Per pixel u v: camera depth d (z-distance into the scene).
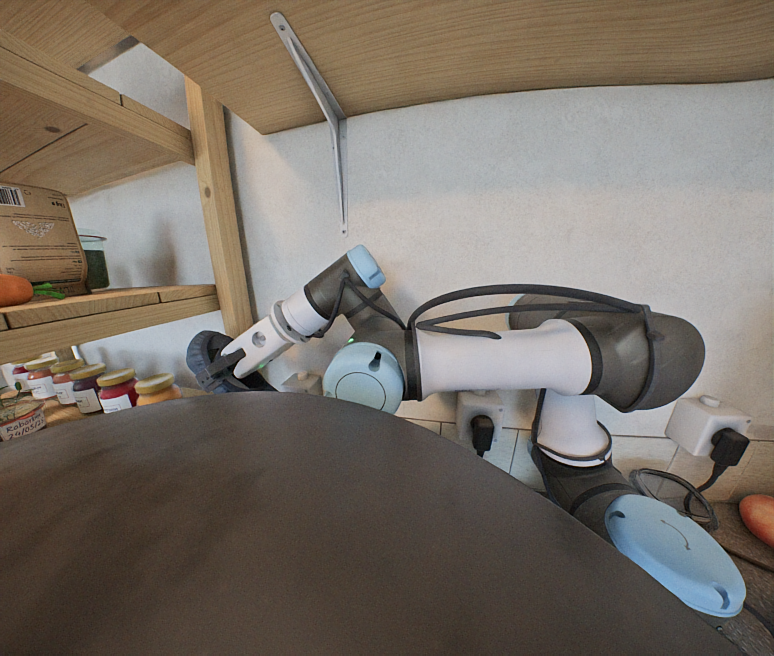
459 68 0.238
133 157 0.354
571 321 0.155
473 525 0.059
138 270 0.509
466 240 0.336
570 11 0.164
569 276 0.316
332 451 0.085
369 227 0.364
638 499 0.193
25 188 0.238
